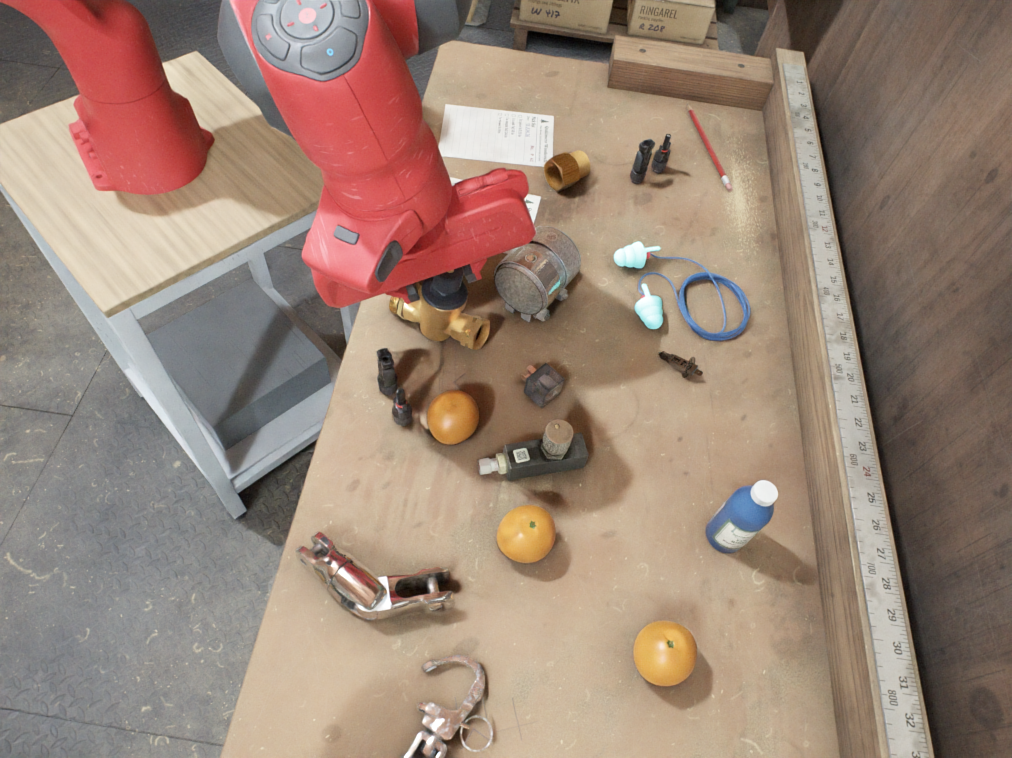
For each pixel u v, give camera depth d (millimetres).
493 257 815
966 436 579
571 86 1004
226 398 1397
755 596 624
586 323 774
